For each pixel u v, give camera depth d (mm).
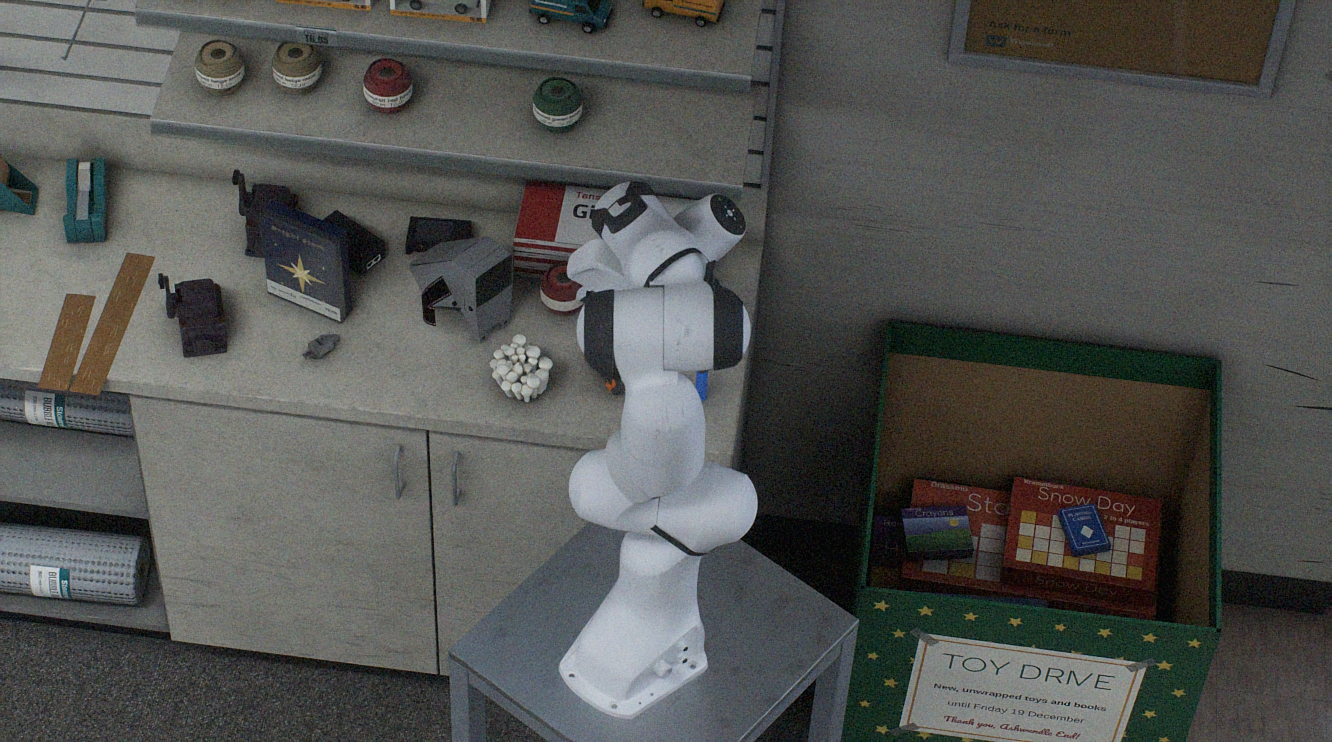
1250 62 4248
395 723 5046
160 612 5047
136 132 4666
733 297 3624
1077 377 4803
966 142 4457
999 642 4463
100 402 4817
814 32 4324
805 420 5027
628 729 4024
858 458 5088
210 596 4902
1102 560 4853
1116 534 4890
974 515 4973
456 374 4461
